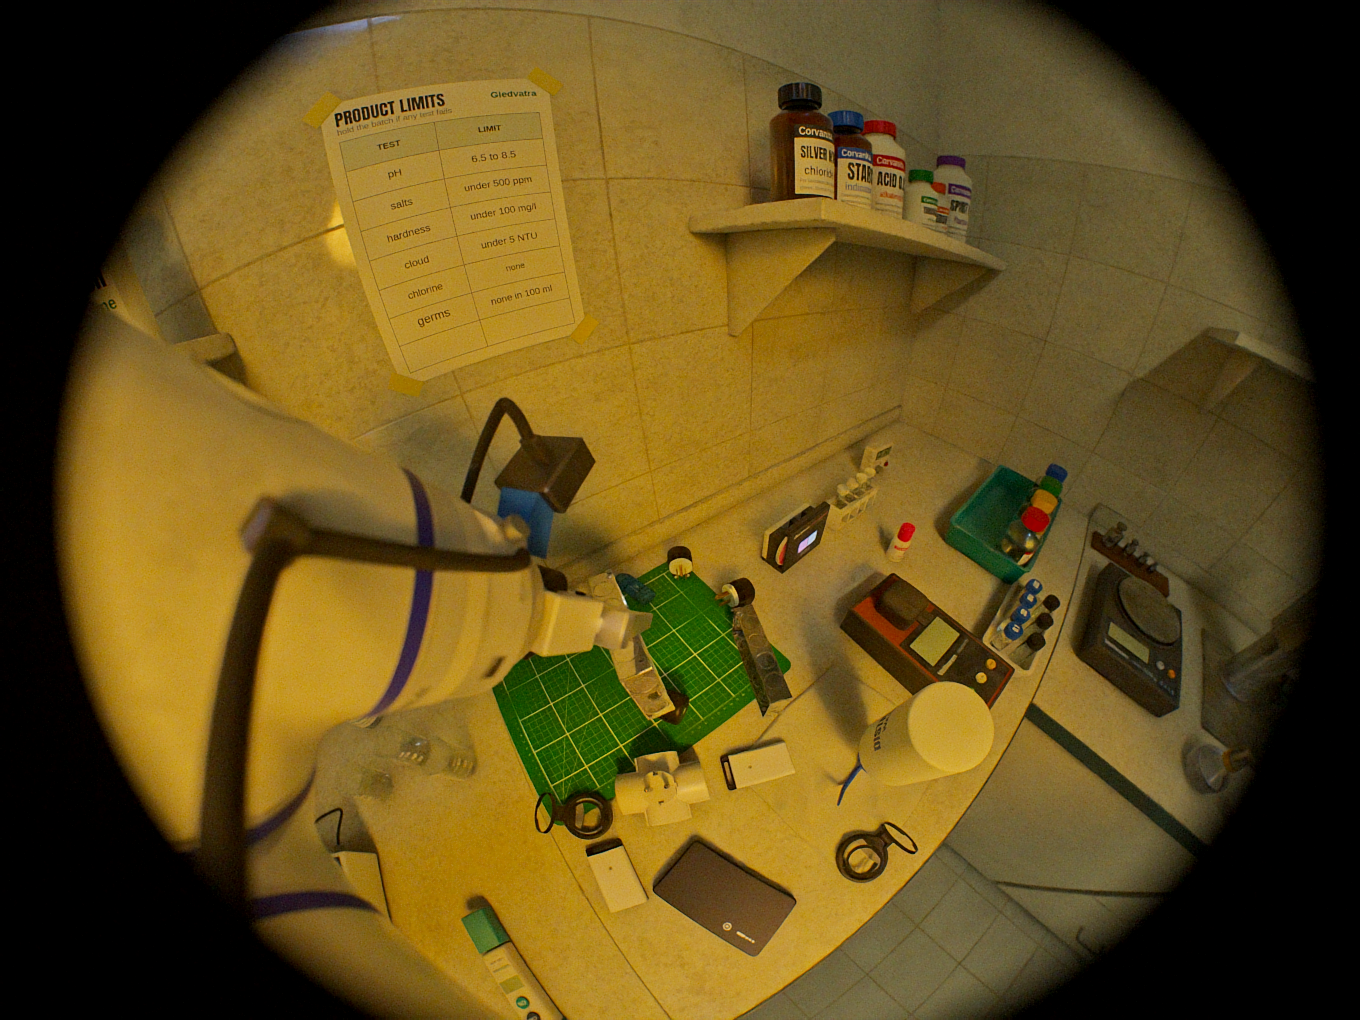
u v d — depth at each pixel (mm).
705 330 453
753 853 246
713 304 436
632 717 379
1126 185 221
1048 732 289
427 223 211
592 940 171
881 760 213
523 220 258
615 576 568
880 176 317
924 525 605
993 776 412
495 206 236
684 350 453
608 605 201
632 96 222
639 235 331
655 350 429
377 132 135
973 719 176
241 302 141
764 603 507
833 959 414
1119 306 353
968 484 693
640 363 428
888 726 216
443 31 100
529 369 353
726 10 175
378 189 167
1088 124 203
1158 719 212
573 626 166
